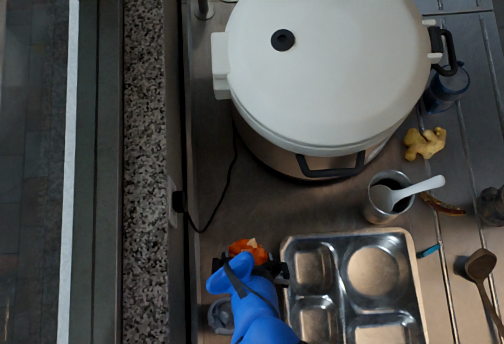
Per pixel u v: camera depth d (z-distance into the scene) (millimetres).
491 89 1443
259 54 1043
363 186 1319
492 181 1373
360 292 1237
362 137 1022
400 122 1066
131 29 984
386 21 1057
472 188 1366
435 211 1351
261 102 1028
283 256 1232
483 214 1330
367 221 1295
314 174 1097
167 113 1103
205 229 1273
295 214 1302
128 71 961
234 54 1058
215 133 1362
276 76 1029
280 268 995
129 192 899
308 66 1026
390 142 1350
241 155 1345
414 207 1357
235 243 1037
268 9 1070
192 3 1467
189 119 1294
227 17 1454
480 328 1275
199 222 1299
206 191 1321
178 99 1299
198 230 1221
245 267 851
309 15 1054
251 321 777
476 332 1273
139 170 910
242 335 774
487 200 1309
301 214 1302
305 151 1074
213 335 1227
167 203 908
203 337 1226
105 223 856
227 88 1093
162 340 833
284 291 1211
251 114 1043
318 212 1303
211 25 1448
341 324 1190
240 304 811
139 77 957
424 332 1183
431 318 1282
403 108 1031
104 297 825
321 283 1244
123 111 947
